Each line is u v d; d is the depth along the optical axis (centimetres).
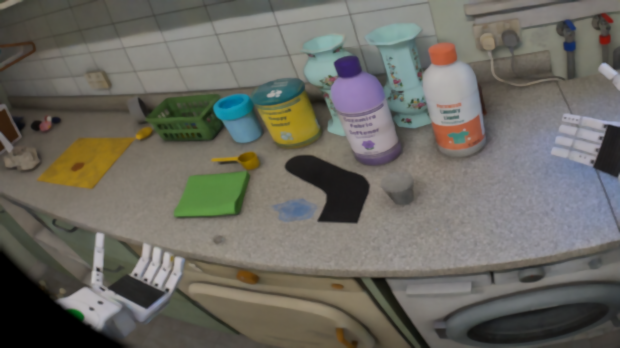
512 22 103.3
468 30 108.1
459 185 72.3
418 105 93.1
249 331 81.9
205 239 65.1
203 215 71.9
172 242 63.9
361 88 79.4
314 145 96.8
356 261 56.8
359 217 68.5
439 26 108.7
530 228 56.1
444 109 77.1
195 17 116.8
